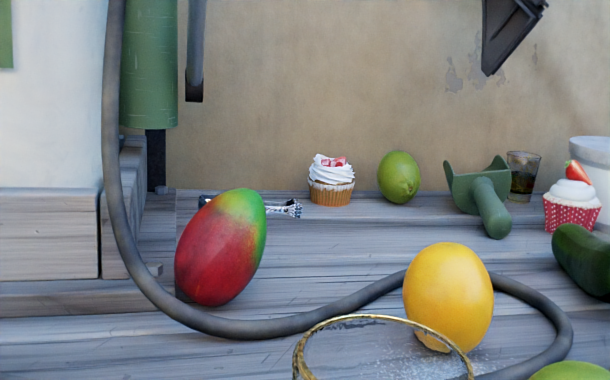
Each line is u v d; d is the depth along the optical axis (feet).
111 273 1.468
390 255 1.966
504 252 2.078
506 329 1.496
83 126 1.553
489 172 2.422
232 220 1.381
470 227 2.334
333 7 2.625
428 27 2.758
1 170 1.448
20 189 1.415
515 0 2.117
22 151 1.458
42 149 1.484
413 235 2.181
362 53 2.703
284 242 2.004
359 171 2.820
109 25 1.290
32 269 1.425
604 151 2.349
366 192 2.761
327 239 2.066
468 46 2.829
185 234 1.432
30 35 1.417
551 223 2.307
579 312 1.628
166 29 1.773
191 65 1.769
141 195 1.910
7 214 1.385
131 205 1.489
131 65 1.759
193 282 1.395
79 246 1.442
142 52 1.750
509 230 2.186
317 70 2.666
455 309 1.242
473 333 1.266
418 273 1.297
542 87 2.976
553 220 2.298
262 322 1.340
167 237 1.800
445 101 2.858
